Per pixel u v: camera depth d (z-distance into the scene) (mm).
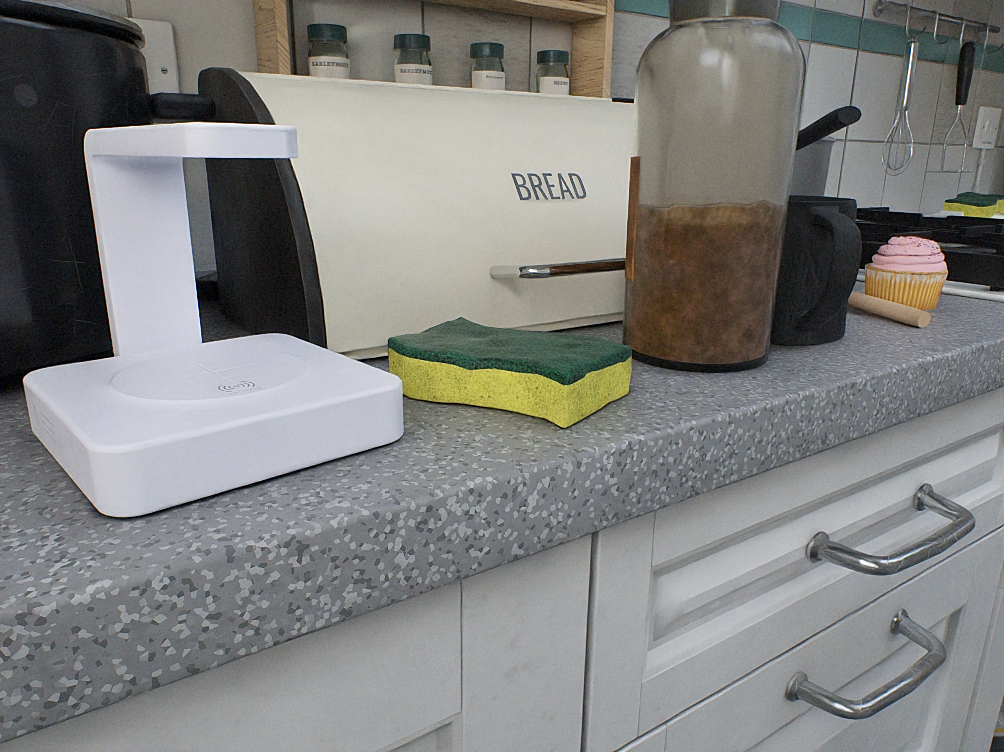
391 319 425
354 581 251
